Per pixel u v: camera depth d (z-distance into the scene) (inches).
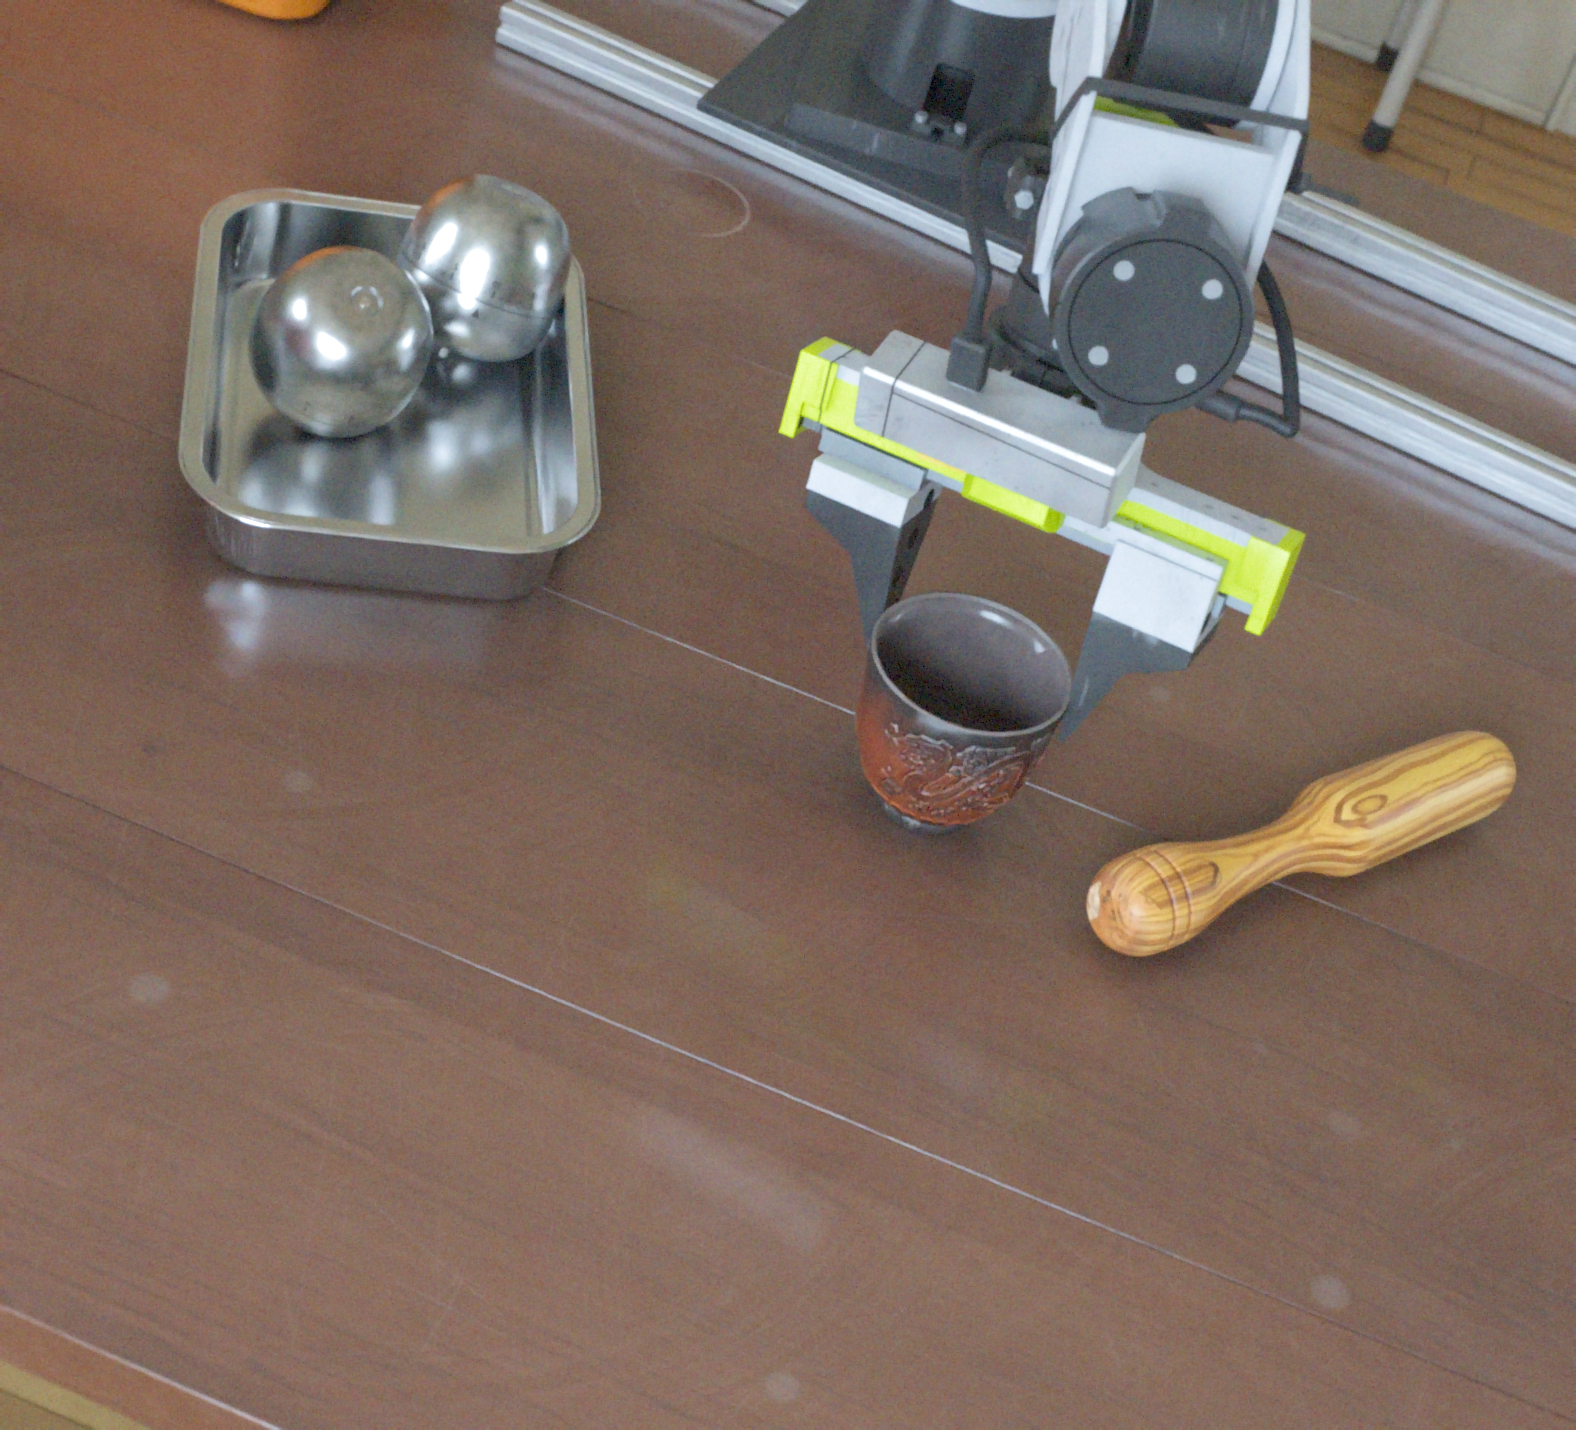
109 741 38.16
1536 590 48.18
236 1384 31.38
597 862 38.54
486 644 41.27
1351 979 40.14
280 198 45.78
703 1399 32.61
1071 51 34.75
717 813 39.76
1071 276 33.36
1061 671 39.58
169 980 35.38
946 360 35.07
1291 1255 36.15
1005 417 34.42
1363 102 124.96
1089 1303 34.87
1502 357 53.56
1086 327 33.67
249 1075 34.57
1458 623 46.98
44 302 44.85
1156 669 37.90
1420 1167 37.77
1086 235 33.70
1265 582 37.04
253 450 43.27
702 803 39.84
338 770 38.72
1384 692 45.17
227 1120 34.00
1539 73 126.04
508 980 36.68
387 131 50.68
